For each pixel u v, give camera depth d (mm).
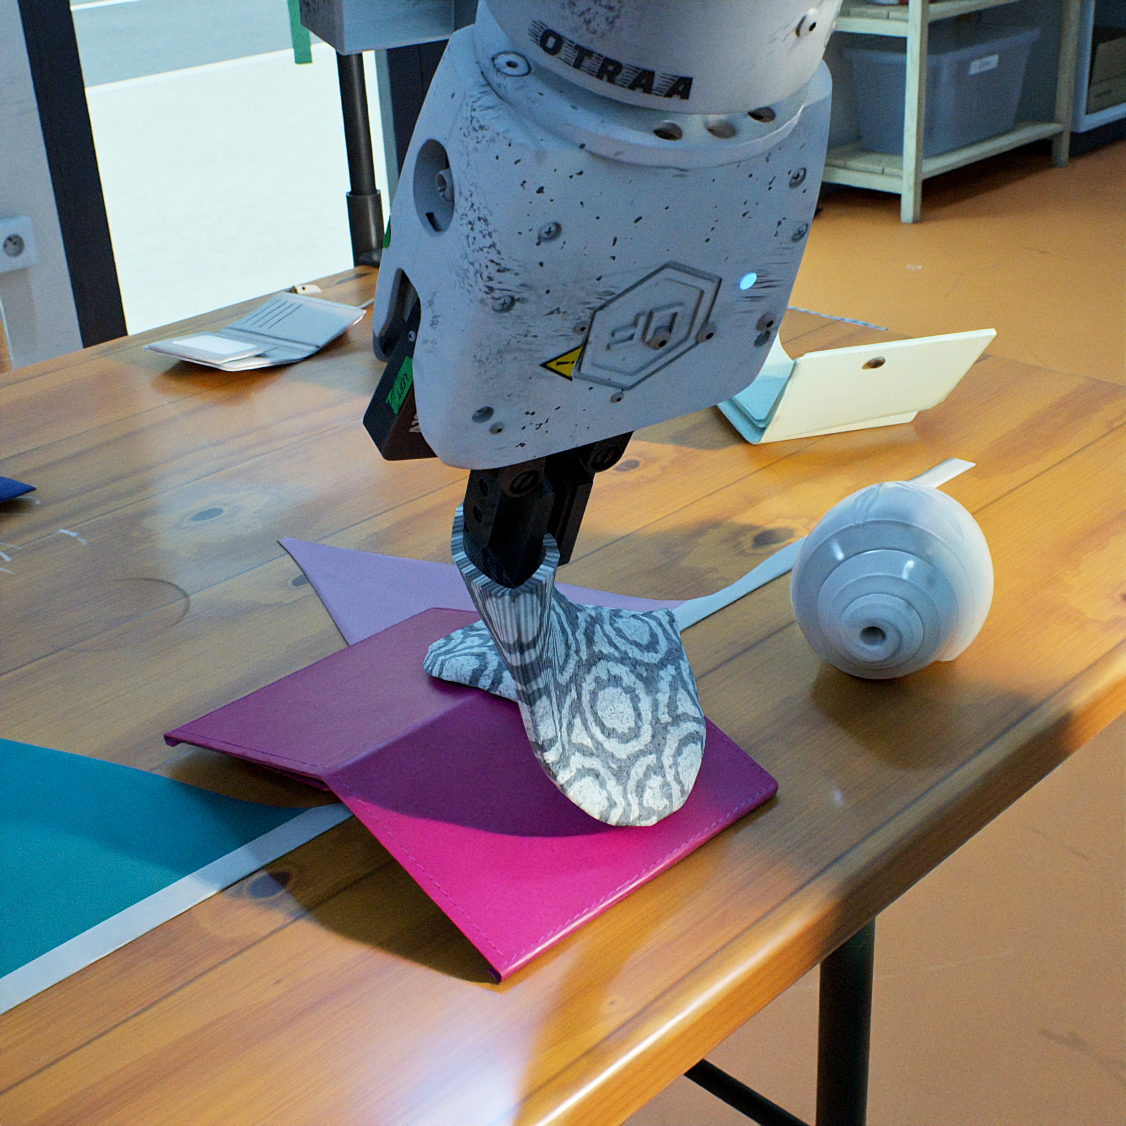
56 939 507
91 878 534
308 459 853
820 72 368
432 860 501
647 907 507
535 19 320
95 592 725
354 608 697
